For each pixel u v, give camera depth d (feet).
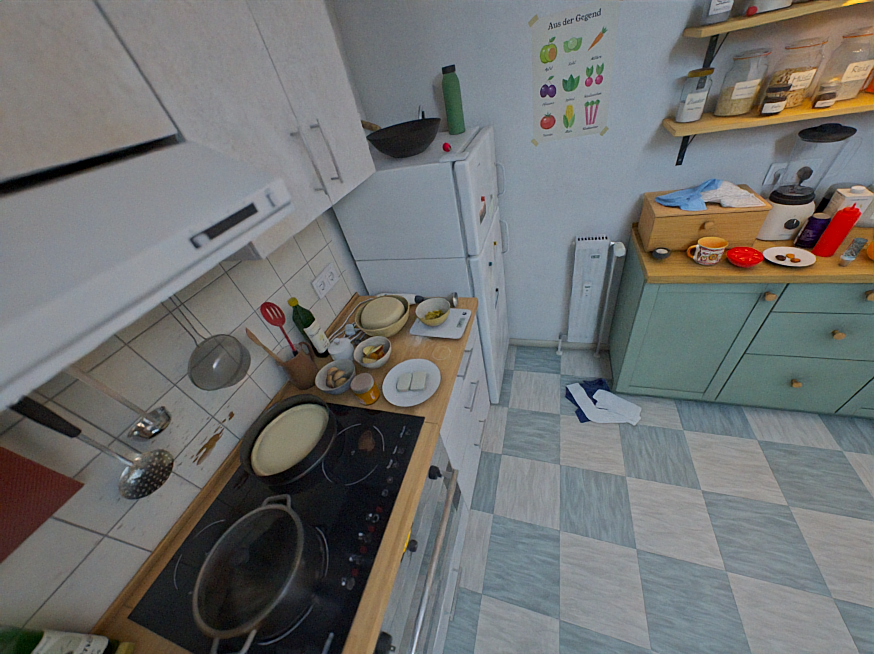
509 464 5.565
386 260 4.657
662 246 4.418
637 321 4.754
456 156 3.463
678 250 4.439
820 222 3.765
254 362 3.382
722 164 4.355
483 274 4.450
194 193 1.464
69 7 1.339
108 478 2.300
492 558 4.601
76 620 2.183
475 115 4.741
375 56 4.589
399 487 2.639
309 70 2.602
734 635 3.657
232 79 1.998
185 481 2.788
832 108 3.299
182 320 2.709
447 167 3.526
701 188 4.185
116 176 1.390
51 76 1.298
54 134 1.310
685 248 4.355
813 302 3.909
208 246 1.391
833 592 3.769
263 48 2.197
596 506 4.847
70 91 1.348
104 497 2.285
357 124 3.246
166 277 1.249
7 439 1.870
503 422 6.197
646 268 4.293
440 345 3.860
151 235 1.237
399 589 2.513
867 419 5.073
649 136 4.360
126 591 2.398
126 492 2.230
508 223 5.725
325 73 2.779
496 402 6.337
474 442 4.956
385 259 4.674
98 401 2.231
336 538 2.437
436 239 4.183
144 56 1.578
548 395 6.466
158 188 1.417
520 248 5.991
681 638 3.710
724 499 4.623
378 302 4.225
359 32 4.454
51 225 1.139
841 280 3.605
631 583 4.133
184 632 2.178
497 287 5.644
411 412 3.198
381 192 3.944
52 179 1.424
